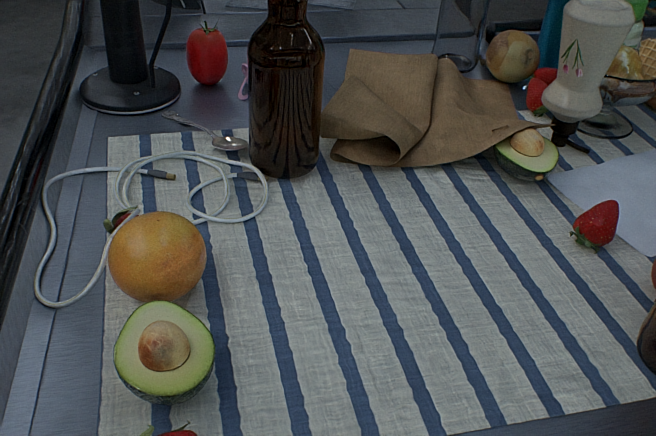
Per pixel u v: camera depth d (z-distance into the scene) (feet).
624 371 1.746
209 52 2.778
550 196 2.384
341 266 2.013
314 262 2.020
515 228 2.218
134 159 2.414
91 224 2.107
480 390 1.667
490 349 1.779
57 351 1.692
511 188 2.410
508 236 2.180
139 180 2.310
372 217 2.220
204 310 1.833
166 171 2.365
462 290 1.958
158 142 2.517
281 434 1.531
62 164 2.348
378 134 2.346
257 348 1.733
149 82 2.744
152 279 1.703
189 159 2.436
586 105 2.473
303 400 1.611
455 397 1.645
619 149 2.678
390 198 2.313
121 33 2.589
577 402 1.657
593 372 1.738
